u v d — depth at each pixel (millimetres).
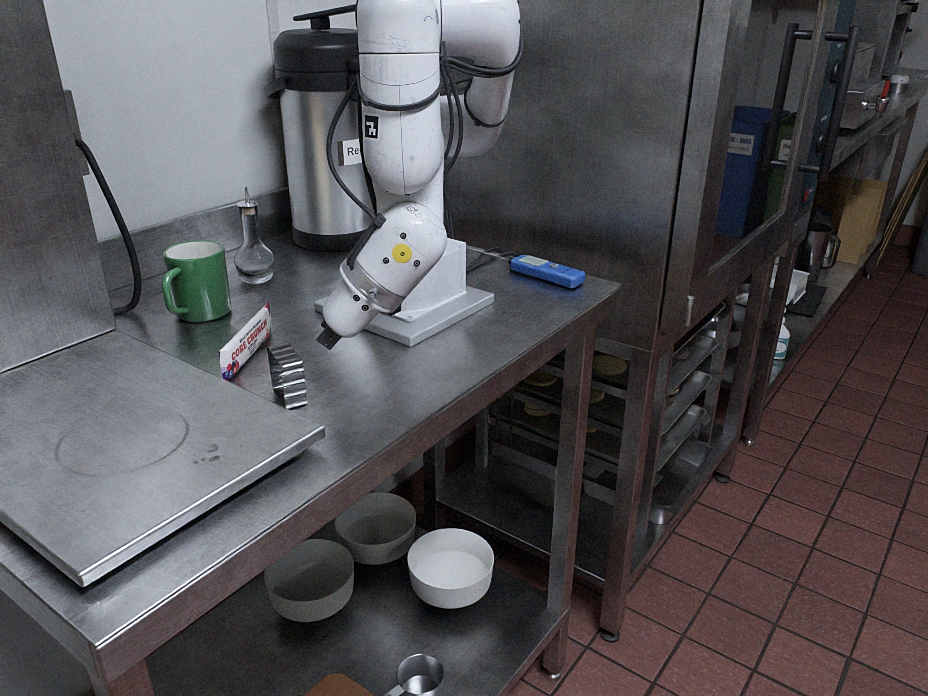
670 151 1187
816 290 2969
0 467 727
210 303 1068
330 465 777
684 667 1645
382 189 852
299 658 1419
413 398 895
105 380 875
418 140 748
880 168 3963
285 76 1216
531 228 1396
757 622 1756
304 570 1571
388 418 856
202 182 1286
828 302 2878
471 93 946
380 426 842
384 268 795
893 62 3209
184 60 1198
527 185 1367
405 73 725
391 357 986
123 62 1121
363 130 767
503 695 1369
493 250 1467
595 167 1274
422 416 860
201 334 1045
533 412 1959
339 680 1229
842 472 2266
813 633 1728
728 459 2177
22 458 740
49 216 883
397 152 747
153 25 1143
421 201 853
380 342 1024
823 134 1691
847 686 1603
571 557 1464
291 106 1237
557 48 1237
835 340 3042
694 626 1745
